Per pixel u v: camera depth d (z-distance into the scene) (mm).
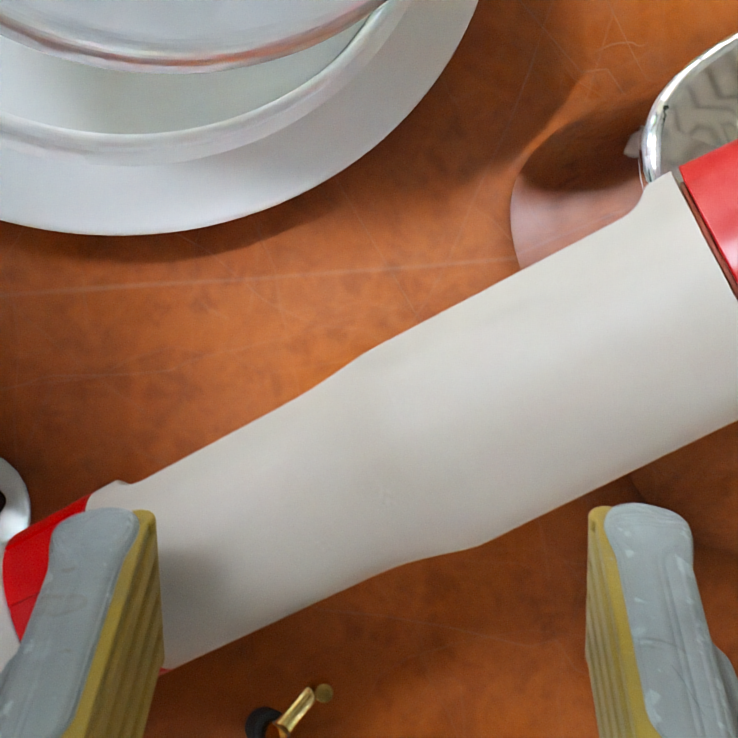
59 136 323
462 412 265
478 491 267
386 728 334
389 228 357
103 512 248
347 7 292
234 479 274
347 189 357
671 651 221
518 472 267
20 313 332
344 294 351
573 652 348
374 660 336
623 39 383
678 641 223
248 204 337
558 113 374
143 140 327
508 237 364
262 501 271
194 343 340
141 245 342
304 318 348
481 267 361
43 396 330
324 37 294
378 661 336
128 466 331
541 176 348
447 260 359
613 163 316
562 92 376
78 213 327
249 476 273
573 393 264
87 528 244
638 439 268
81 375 333
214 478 275
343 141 345
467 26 373
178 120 342
